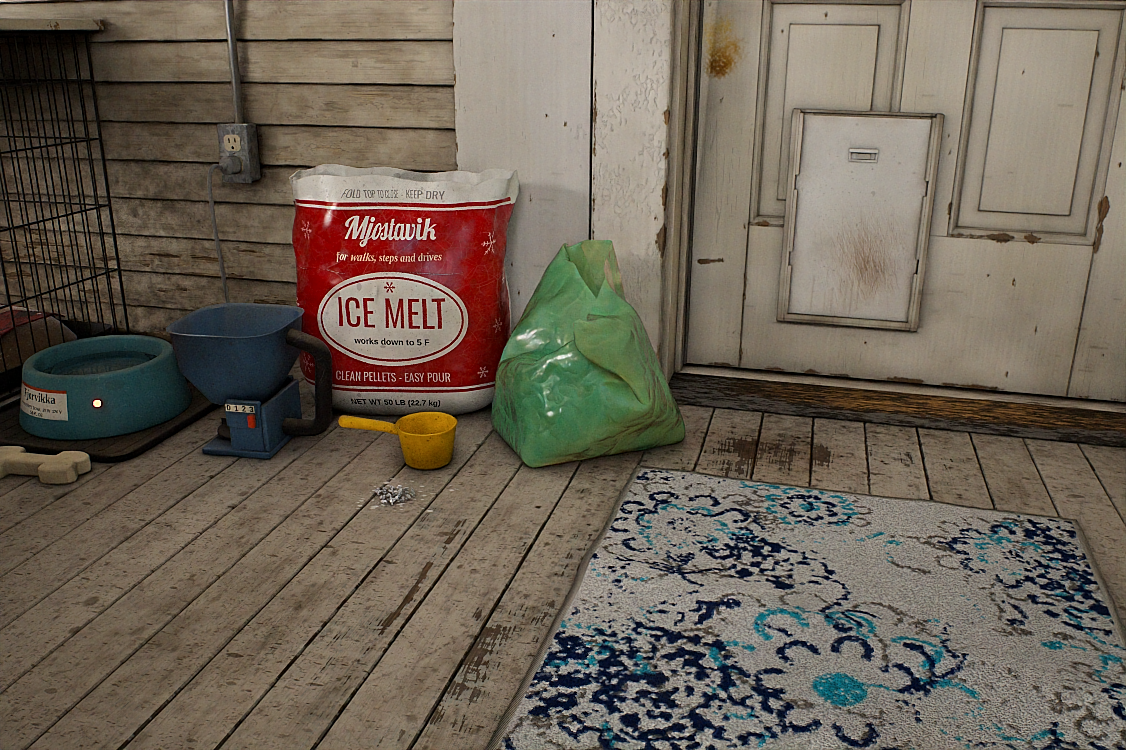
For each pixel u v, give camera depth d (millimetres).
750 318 1765
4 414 1579
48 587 1091
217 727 874
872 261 1664
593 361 1349
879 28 1562
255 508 1285
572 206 1640
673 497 1310
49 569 1129
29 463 1358
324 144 1745
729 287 1756
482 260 1520
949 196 1609
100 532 1216
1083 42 1487
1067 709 880
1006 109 1547
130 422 1504
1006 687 911
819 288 1703
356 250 1503
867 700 906
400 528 1238
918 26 1536
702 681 932
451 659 977
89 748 843
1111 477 1394
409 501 1310
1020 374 1674
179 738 859
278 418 1452
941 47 1538
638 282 1647
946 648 967
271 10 1689
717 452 1472
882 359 1728
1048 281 1612
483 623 1039
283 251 1841
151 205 1884
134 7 1754
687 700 906
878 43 1570
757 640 997
